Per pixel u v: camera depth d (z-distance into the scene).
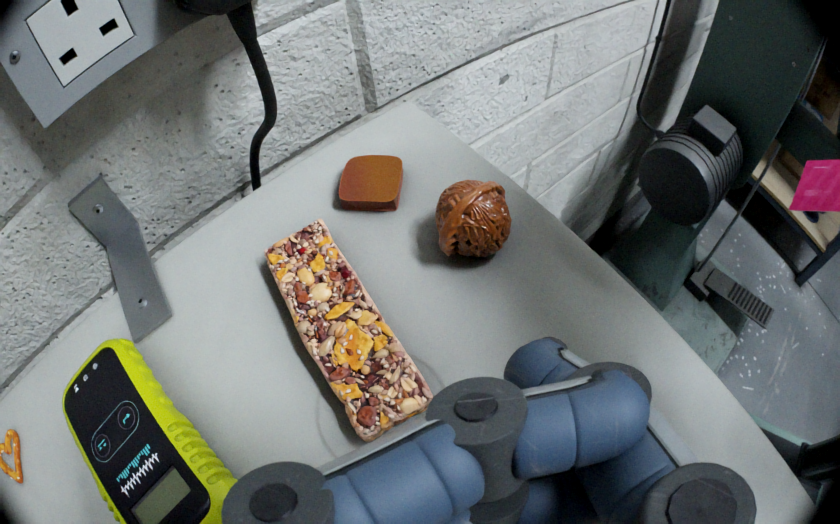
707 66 0.553
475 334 0.198
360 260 0.223
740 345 1.042
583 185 0.807
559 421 0.060
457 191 0.200
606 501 0.057
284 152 0.308
